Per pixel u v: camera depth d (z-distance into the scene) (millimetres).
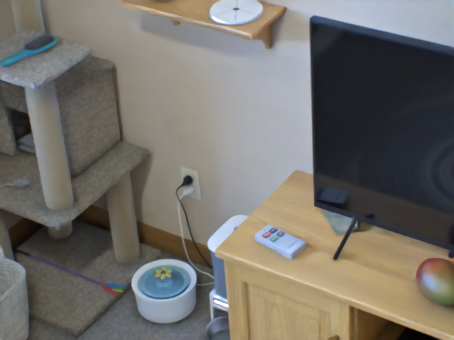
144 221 4065
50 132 3386
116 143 3813
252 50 3382
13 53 3328
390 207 3028
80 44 3348
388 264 3060
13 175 3710
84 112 3623
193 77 3572
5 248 3845
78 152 3652
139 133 3843
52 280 3925
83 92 3592
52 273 3955
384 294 2964
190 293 3740
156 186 3933
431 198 2936
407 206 2994
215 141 3661
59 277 3935
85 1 3667
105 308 3818
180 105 3667
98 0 3632
